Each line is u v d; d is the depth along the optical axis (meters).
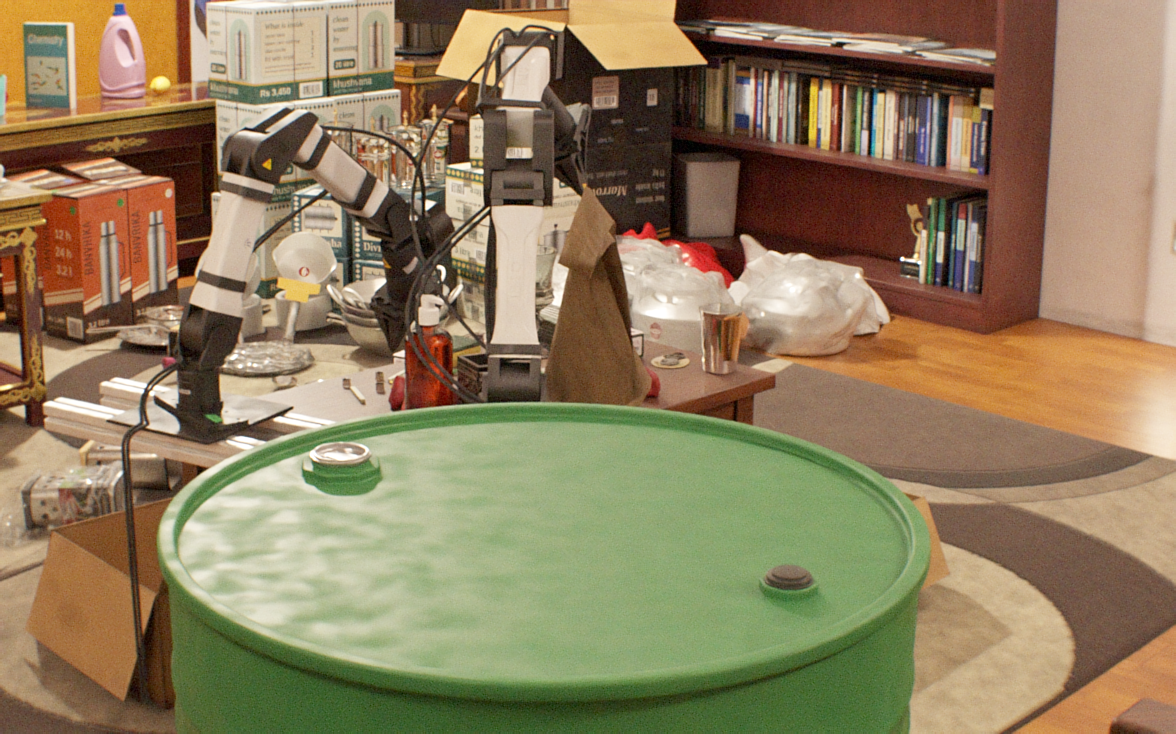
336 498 1.431
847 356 5.181
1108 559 3.630
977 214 5.481
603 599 1.241
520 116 2.305
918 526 1.353
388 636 1.176
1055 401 4.757
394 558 1.309
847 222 6.130
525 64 2.398
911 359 5.155
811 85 5.872
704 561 1.310
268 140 2.504
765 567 1.299
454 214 5.445
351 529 1.365
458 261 5.476
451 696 1.097
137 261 5.312
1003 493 4.027
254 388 4.785
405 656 1.147
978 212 5.478
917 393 4.823
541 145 2.287
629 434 1.599
